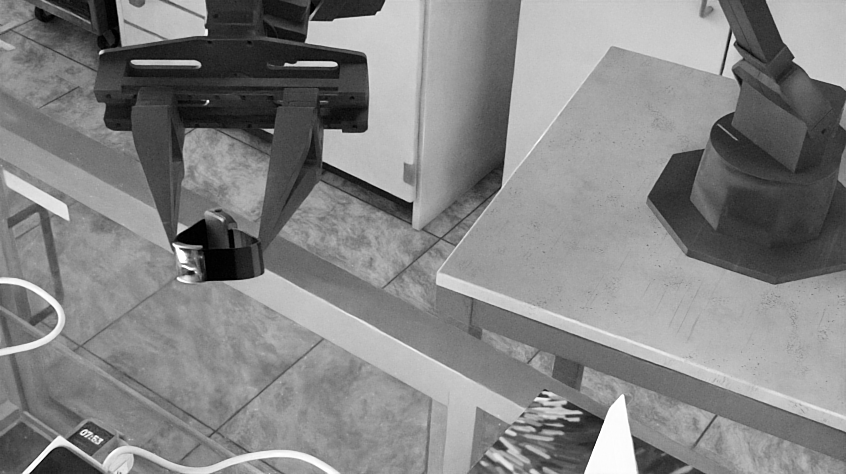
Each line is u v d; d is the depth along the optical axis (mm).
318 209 2557
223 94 667
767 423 1034
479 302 1109
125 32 2773
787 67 1056
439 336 912
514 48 2538
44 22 3099
